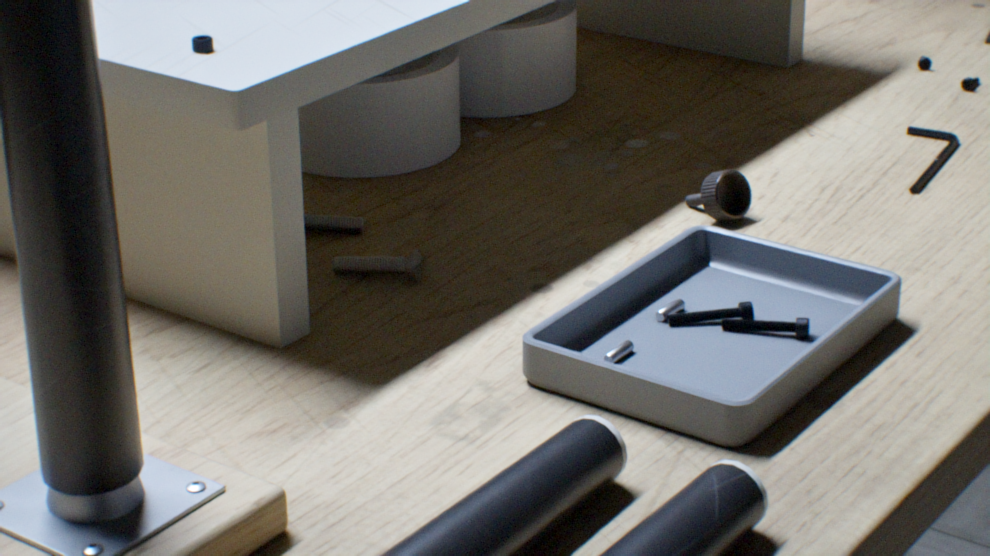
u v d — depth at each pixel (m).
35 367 0.586
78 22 0.543
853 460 0.675
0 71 0.548
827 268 0.791
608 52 1.115
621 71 1.083
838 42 1.129
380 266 0.818
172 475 0.630
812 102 1.030
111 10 0.793
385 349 0.759
